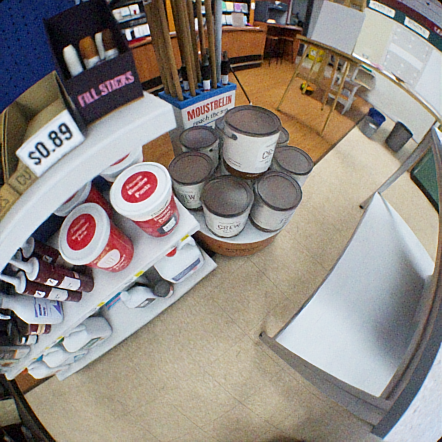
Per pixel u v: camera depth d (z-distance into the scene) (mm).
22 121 167
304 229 1084
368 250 775
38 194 134
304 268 973
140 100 200
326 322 633
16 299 222
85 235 307
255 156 487
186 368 730
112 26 116
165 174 370
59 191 153
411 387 63
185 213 522
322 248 1025
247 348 784
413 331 525
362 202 1147
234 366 739
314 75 2544
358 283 701
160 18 316
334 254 1006
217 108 790
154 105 190
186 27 424
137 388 649
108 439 397
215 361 753
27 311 238
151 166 383
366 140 1592
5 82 104
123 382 656
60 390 523
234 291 923
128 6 841
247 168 535
